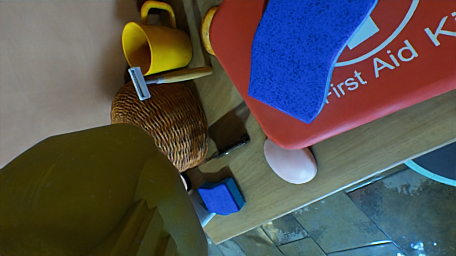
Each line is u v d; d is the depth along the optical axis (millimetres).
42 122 379
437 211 847
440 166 633
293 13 137
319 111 159
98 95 422
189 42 336
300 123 190
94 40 325
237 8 190
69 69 334
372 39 137
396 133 214
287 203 338
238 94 321
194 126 364
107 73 394
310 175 279
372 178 951
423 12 120
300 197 318
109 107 476
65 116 405
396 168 878
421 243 925
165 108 335
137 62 330
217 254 2141
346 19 121
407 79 133
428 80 128
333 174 272
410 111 201
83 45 319
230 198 383
